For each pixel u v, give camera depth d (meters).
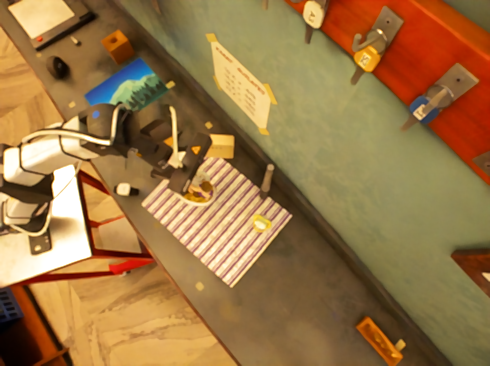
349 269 0.749
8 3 1.008
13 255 0.745
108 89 0.911
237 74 0.559
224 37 0.492
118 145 0.420
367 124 0.340
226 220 0.784
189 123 0.873
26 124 1.889
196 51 0.659
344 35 0.248
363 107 0.325
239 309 0.721
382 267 0.598
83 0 1.042
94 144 0.406
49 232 0.764
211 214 0.788
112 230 1.355
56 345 1.453
